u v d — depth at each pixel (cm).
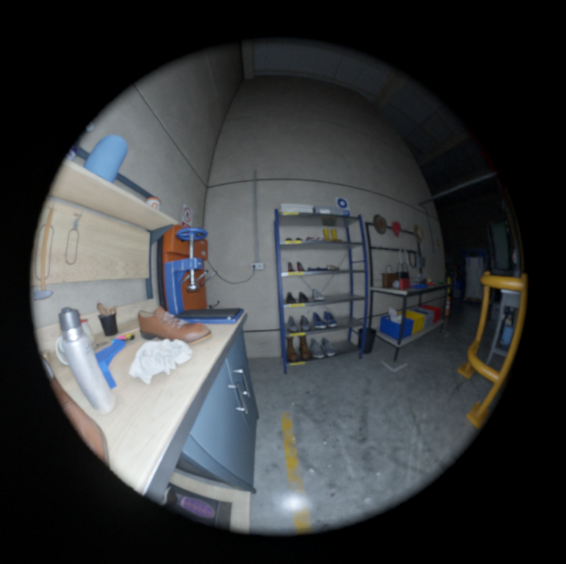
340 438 51.2
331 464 32.2
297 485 20.6
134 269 52.8
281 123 147.9
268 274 166.5
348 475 20.3
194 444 11.8
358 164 162.4
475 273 140.1
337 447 44.4
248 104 135.2
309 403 92.1
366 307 139.5
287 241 129.7
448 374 51.8
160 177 62.9
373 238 172.1
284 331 135.2
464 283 467.4
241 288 165.6
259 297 167.7
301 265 154.8
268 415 81.7
